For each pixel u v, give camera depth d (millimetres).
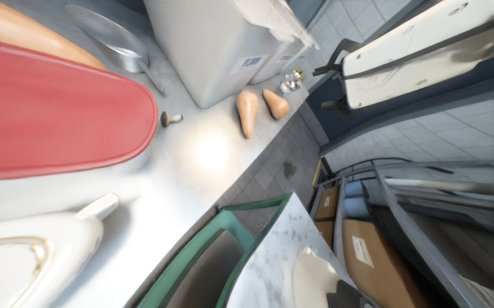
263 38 234
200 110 359
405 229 848
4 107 128
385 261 852
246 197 1320
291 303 316
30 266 121
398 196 1127
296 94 713
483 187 969
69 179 187
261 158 1607
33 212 174
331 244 1047
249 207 697
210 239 776
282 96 614
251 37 205
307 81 1942
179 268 644
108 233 181
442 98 1372
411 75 189
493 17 168
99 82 158
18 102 131
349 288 287
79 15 248
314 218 1478
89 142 133
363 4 1263
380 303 793
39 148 123
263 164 1589
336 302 277
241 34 189
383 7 1229
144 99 178
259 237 374
